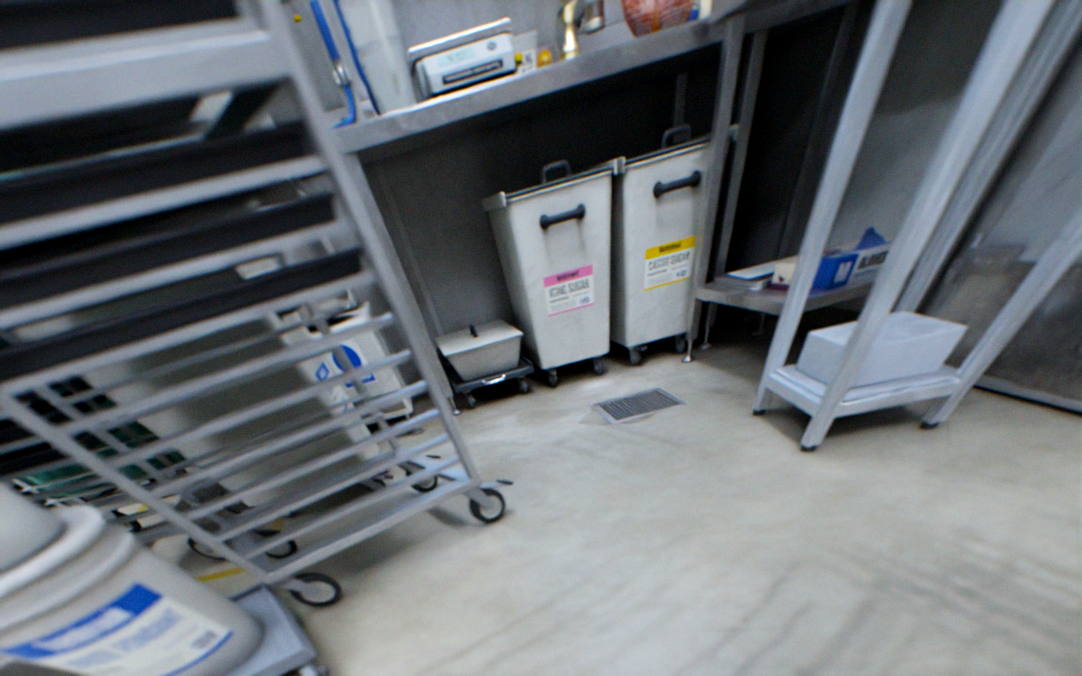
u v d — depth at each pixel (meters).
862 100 0.717
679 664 0.716
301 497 0.818
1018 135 0.908
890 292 0.760
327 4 1.168
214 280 0.817
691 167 1.262
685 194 1.316
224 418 0.656
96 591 0.536
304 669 0.791
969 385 0.942
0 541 0.470
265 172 0.496
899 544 0.805
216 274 0.809
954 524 0.812
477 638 0.857
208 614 0.688
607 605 0.848
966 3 0.931
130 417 0.827
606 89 1.361
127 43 0.395
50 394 0.764
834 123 1.269
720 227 1.433
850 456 1.036
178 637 0.647
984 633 0.645
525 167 1.525
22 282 0.465
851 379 0.906
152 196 0.464
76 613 0.529
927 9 0.991
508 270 1.601
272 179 0.503
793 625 0.725
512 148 1.477
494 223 1.512
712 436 1.246
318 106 0.471
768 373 1.157
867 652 0.662
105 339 0.530
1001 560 0.732
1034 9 0.494
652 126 1.494
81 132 0.564
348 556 1.186
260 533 1.144
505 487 1.284
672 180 1.279
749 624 0.745
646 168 1.243
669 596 0.831
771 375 1.153
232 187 0.490
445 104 1.067
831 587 0.766
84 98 0.394
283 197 1.301
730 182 1.322
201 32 0.412
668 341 1.961
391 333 1.916
